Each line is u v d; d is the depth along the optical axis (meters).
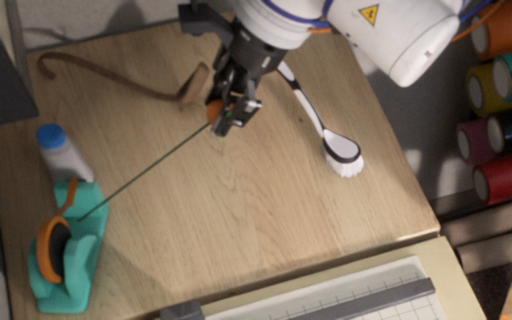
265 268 1.084
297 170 1.178
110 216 1.123
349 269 1.087
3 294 1.041
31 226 1.109
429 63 0.846
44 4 1.247
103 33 1.331
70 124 1.213
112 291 1.057
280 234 1.115
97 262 1.080
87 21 1.301
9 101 0.790
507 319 1.107
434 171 2.049
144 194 1.145
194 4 0.837
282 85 1.272
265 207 1.139
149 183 1.156
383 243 1.113
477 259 2.094
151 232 1.110
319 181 1.168
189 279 1.070
